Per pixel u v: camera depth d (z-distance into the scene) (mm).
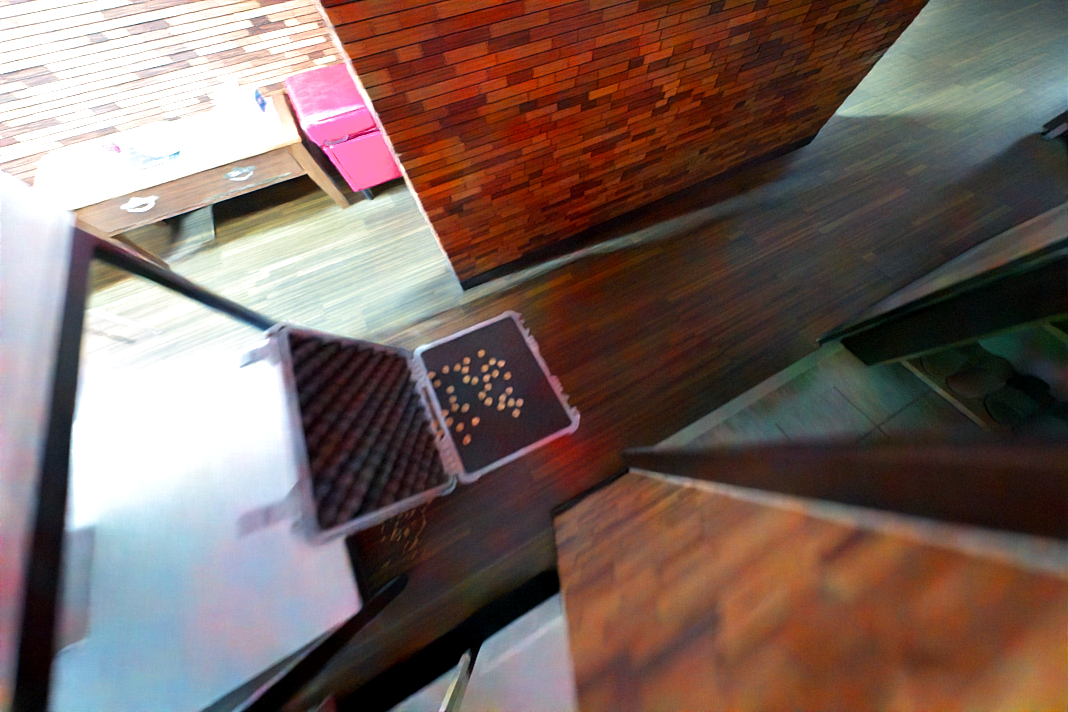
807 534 258
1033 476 151
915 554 190
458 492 957
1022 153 1577
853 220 1411
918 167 1558
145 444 836
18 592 297
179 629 654
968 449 174
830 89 1332
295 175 1341
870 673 146
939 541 190
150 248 1495
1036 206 1408
